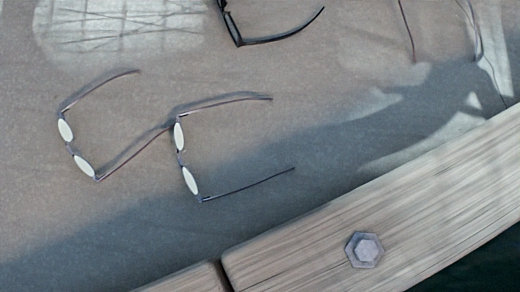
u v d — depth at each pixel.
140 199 0.605
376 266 0.436
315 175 0.611
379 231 0.445
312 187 0.607
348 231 0.445
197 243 0.590
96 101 0.641
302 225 0.448
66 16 0.678
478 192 0.452
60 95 0.645
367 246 0.428
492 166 0.459
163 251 0.588
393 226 0.446
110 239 0.592
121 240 0.592
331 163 0.614
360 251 0.427
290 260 0.439
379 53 0.654
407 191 0.454
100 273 0.580
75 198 0.606
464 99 0.635
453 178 0.457
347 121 0.629
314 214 0.452
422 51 0.654
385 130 0.625
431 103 0.634
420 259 0.437
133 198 0.606
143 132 0.628
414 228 0.445
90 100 0.642
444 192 0.453
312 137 0.624
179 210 0.601
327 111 0.632
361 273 0.435
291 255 0.440
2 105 0.643
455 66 0.648
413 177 0.458
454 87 0.640
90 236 0.593
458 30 0.663
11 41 0.670
